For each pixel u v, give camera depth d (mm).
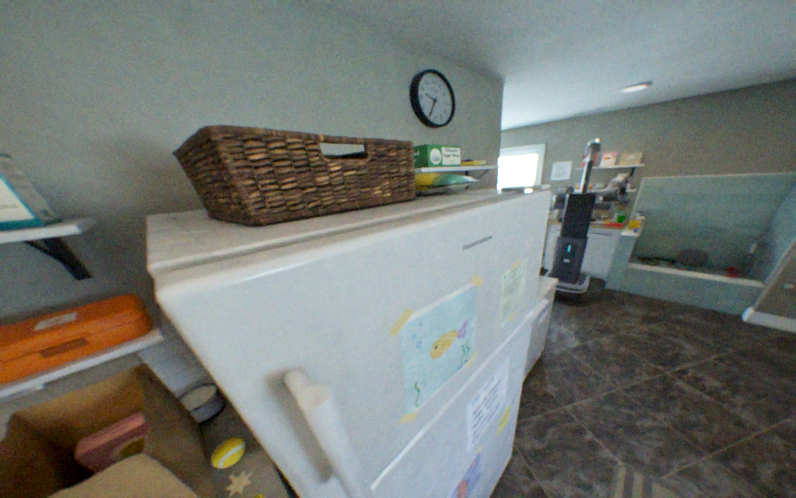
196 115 648
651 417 1352
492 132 1682
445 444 517
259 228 304
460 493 696
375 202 446
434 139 1301
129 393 576
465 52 1153
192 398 728
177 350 739
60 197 533
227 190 313
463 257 372
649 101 2353
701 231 2568
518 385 884
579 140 2944
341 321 237
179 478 435
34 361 426
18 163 488
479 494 884
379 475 369
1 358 401
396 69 1034
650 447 1211
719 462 1133
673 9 929
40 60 478
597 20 967
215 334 164
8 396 408
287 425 223
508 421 920
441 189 579
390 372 314
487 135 1647
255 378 191
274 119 773
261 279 176
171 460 452
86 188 554
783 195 2150
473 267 403
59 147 516
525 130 3282
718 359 1707
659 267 2469
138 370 579
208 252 205
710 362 1687
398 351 315
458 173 1519
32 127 489
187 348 755
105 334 480
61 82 499
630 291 2635
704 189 2438
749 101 2081
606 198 2177
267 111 755
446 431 502
